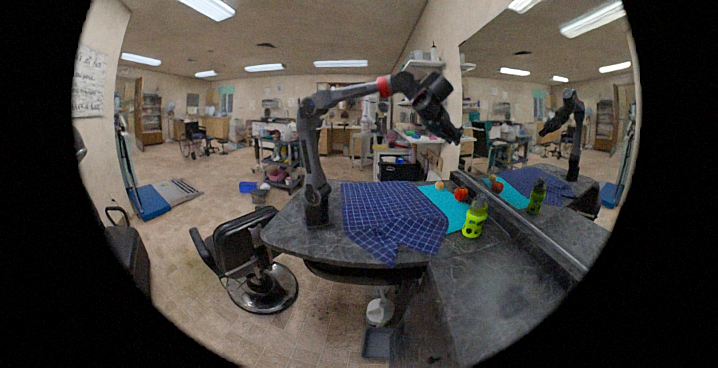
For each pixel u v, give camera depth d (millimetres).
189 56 2333
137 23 652
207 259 334
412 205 587
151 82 2555
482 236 324
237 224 462
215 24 1485
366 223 489
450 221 443
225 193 1795
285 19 1695
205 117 4896
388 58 3257
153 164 1616
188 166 2217
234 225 448
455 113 928
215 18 1258
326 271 361
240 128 5036
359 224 483
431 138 1087
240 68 3858
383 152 1866
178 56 2171
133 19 540
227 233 396
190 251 585
